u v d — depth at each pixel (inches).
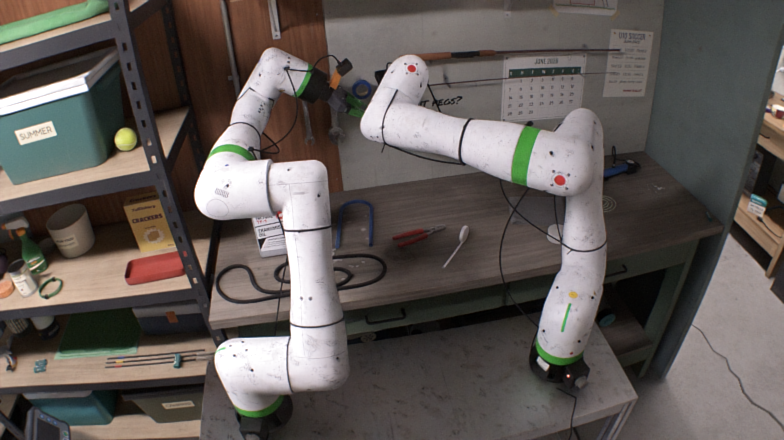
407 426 45.86
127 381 62.43
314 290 41.39
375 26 60.25
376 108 44.44
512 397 47.65
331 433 45.58
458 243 60.71
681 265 65.94
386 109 43.97
